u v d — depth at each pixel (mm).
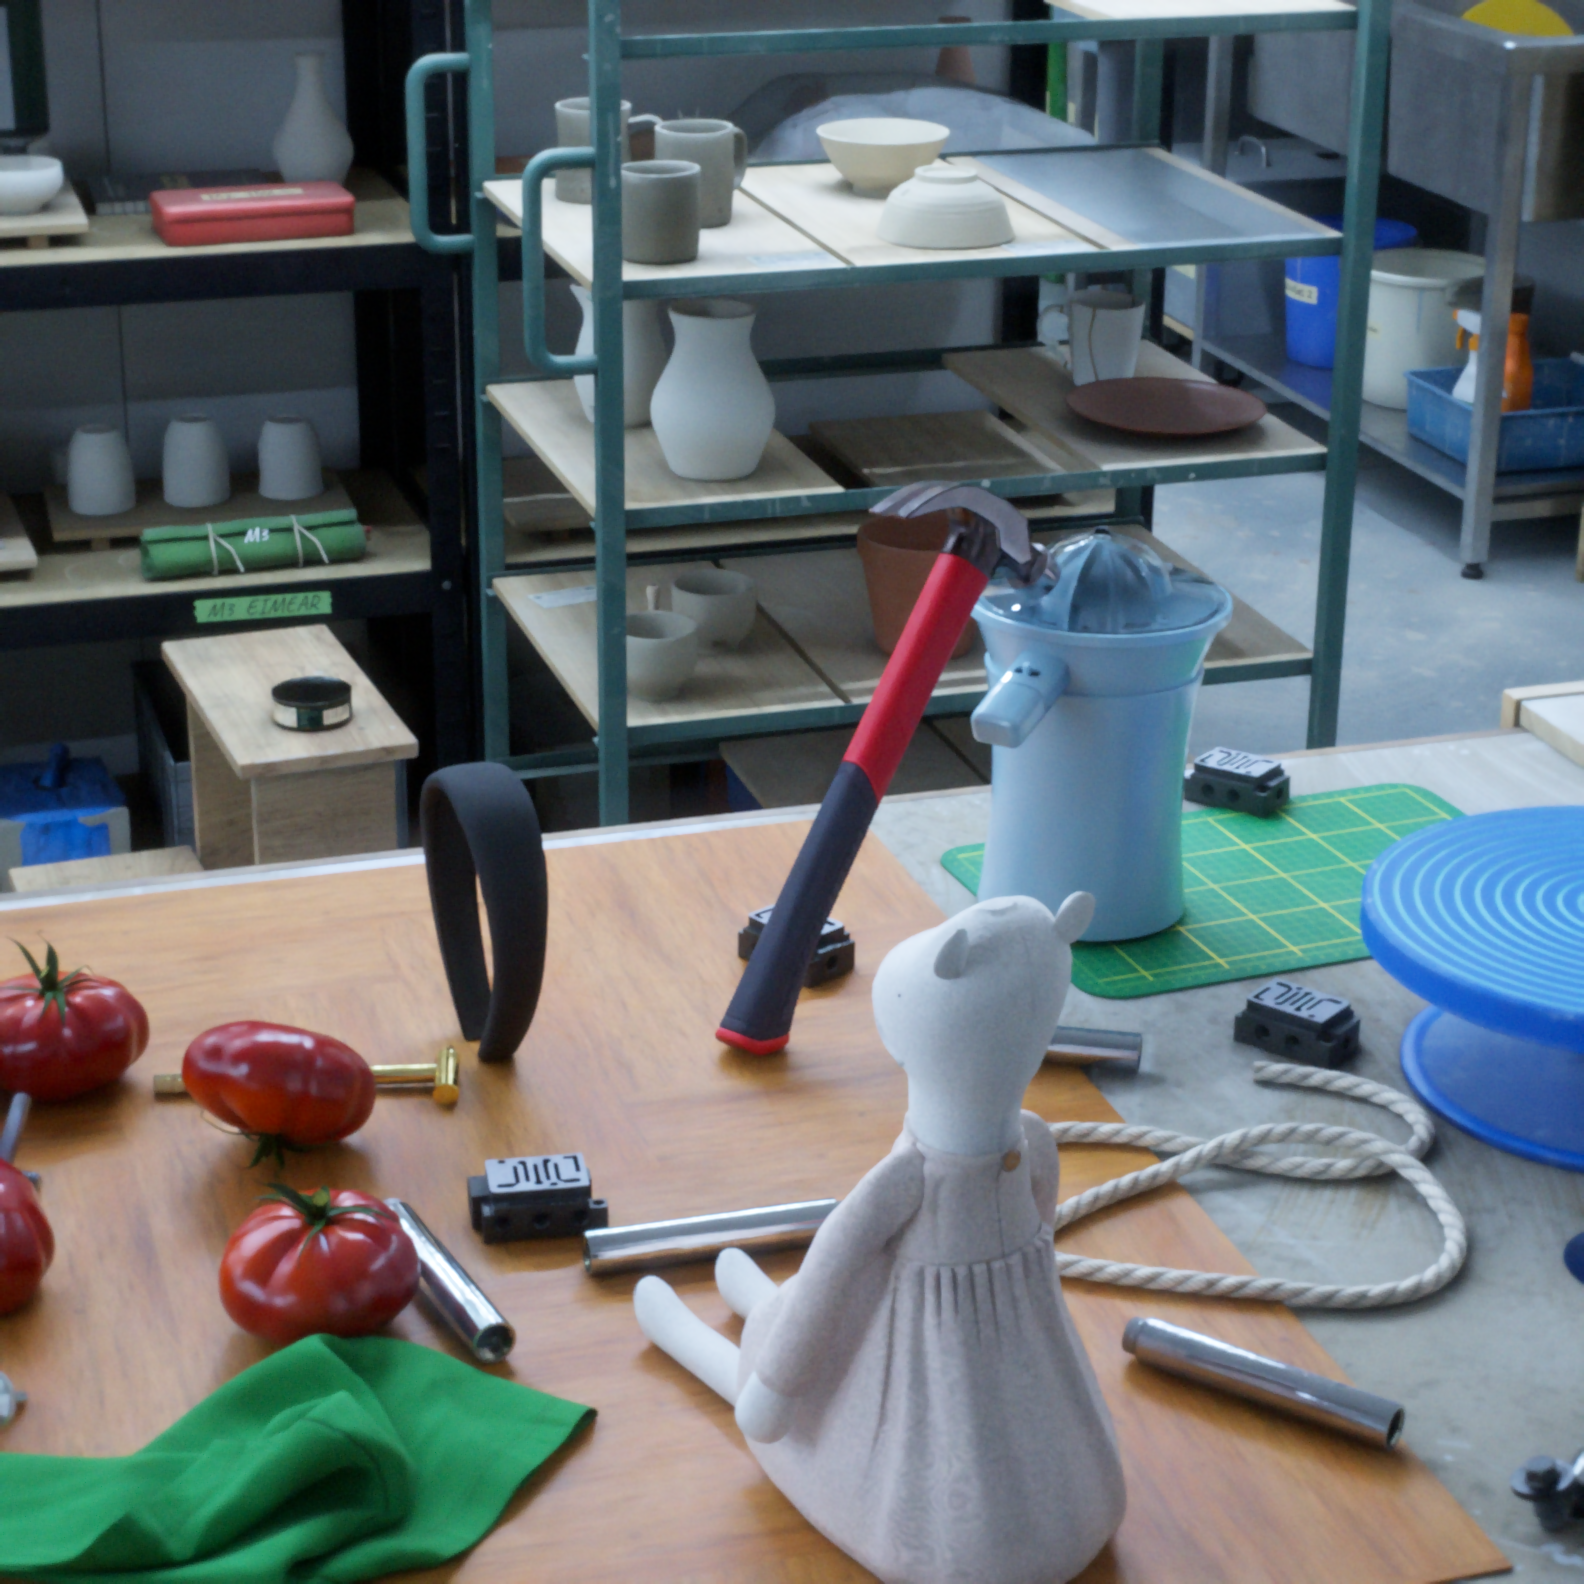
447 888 1863
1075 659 1904
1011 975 1290
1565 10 5843
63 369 4118
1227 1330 1569
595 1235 1604
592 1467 1457
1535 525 5873
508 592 3758
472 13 3567
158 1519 1384
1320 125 6029
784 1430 1392
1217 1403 1510
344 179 3988
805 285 3231
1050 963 1302
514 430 4326
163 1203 1674
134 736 4319
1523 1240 1656
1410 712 4977
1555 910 1784
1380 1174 1719
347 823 3467
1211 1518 1425
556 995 1907
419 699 4403
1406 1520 1425
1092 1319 1578
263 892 2040
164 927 1990
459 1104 1778
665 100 4228
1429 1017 1879
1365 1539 1411
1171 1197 1690
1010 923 1294
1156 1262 1628
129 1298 1587
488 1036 1795
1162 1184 1703
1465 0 5778
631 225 3248
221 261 3663
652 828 2149
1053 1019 1319
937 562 1878
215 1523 1381
